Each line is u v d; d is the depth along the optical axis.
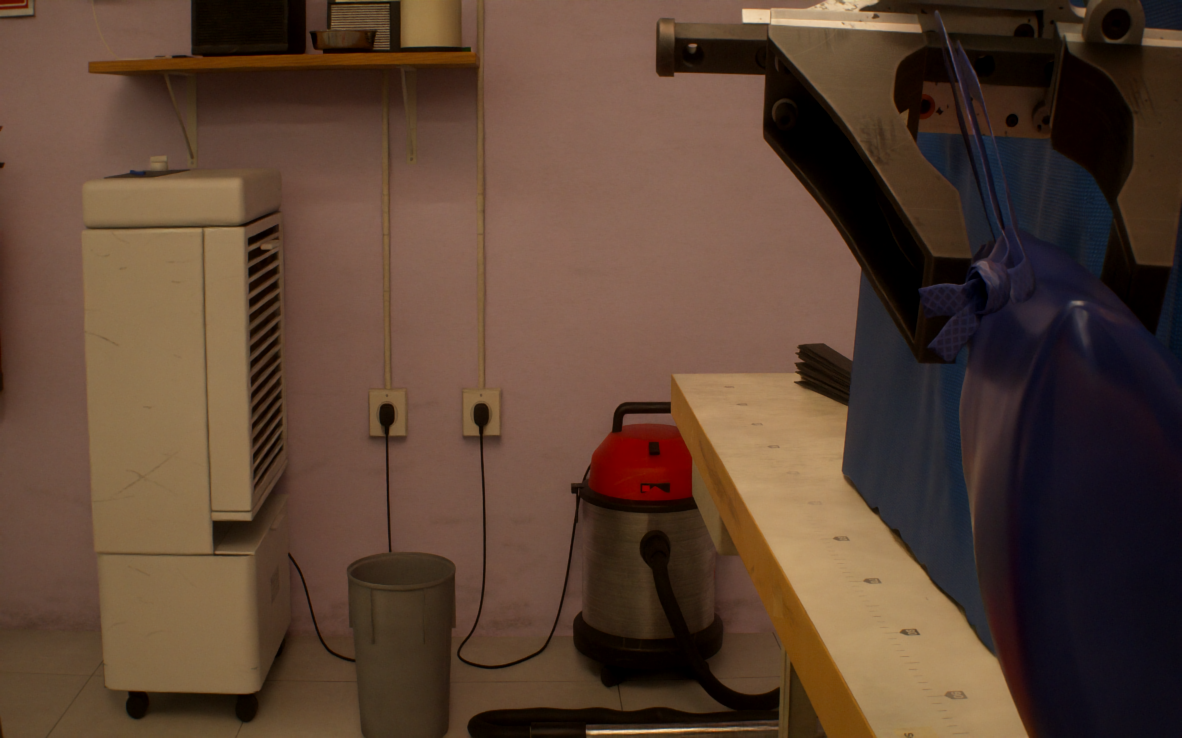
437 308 3.330
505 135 3.290
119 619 2.837
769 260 3.346
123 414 2.789
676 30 0.380
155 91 3.246
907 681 0.794
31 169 3.255
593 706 3.018
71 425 3.329
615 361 3.360
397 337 3.334
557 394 3.364
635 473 3.061
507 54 3.269
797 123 0.377
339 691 3.080
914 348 0.323
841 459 1.315
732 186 3.323
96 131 3.251
